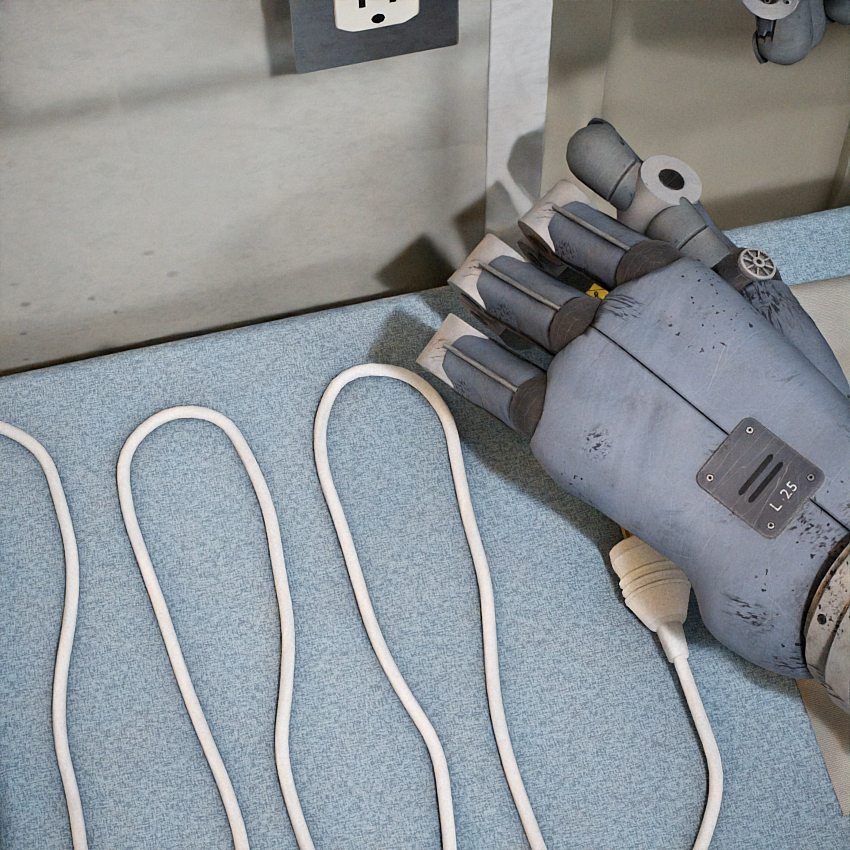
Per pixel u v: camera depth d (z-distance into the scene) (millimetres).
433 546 896
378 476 916
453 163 953
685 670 847
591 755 843
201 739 842
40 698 858
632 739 847
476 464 919
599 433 759
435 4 787
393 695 858
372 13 779
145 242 948
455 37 807
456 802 832
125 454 916
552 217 834
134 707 856
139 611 880
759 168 1411
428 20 794
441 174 959
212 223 948
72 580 882
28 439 920
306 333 957
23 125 854
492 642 865
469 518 897
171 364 949
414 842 823
